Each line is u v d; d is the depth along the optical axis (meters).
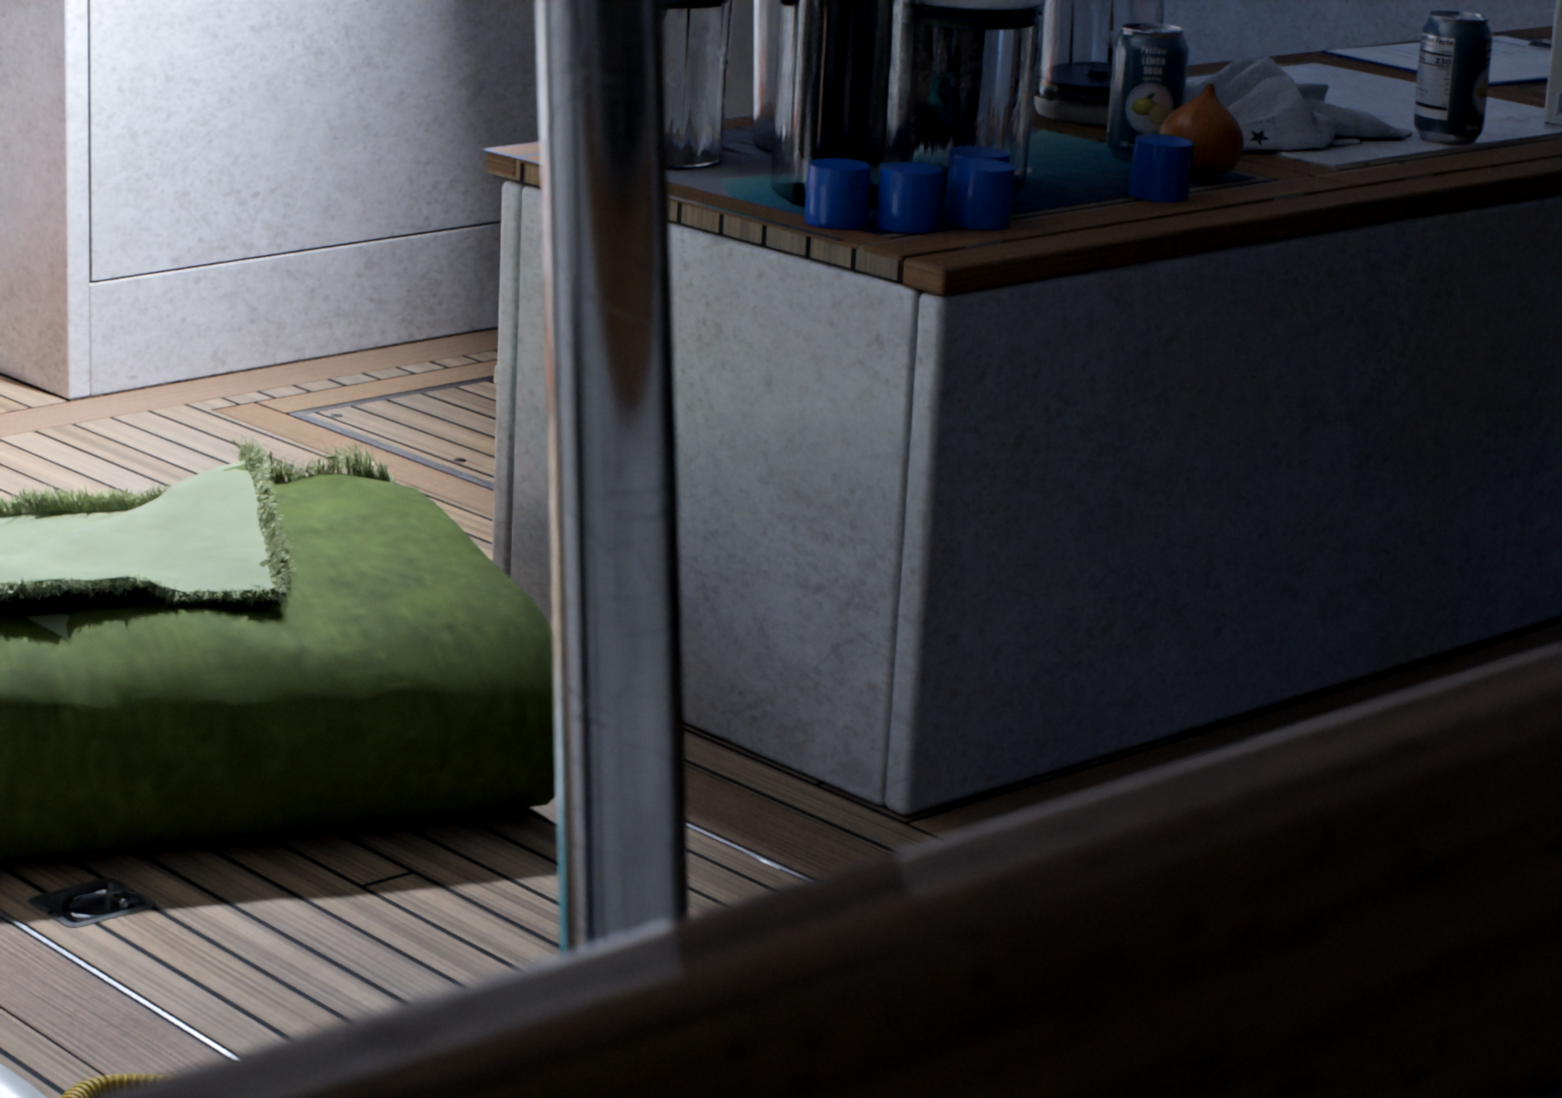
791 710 2.808
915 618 2.671
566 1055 0.163
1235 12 5.078
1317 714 2.965
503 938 2.504
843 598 2.732
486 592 2.741
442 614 2.707
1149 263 2.713
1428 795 0.199
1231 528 2.869
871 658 2.719
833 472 2.712
